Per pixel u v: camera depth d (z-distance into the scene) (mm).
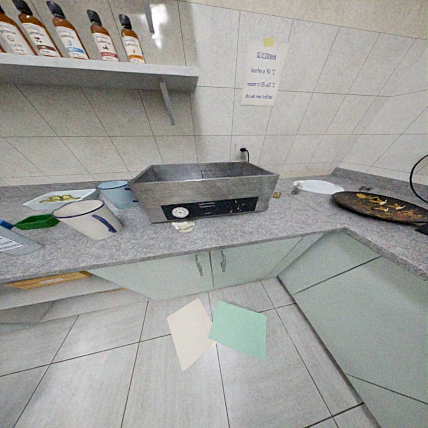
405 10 465
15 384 606
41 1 336
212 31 419
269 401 563
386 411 441
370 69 568
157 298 771
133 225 447
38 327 787
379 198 578
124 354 687
